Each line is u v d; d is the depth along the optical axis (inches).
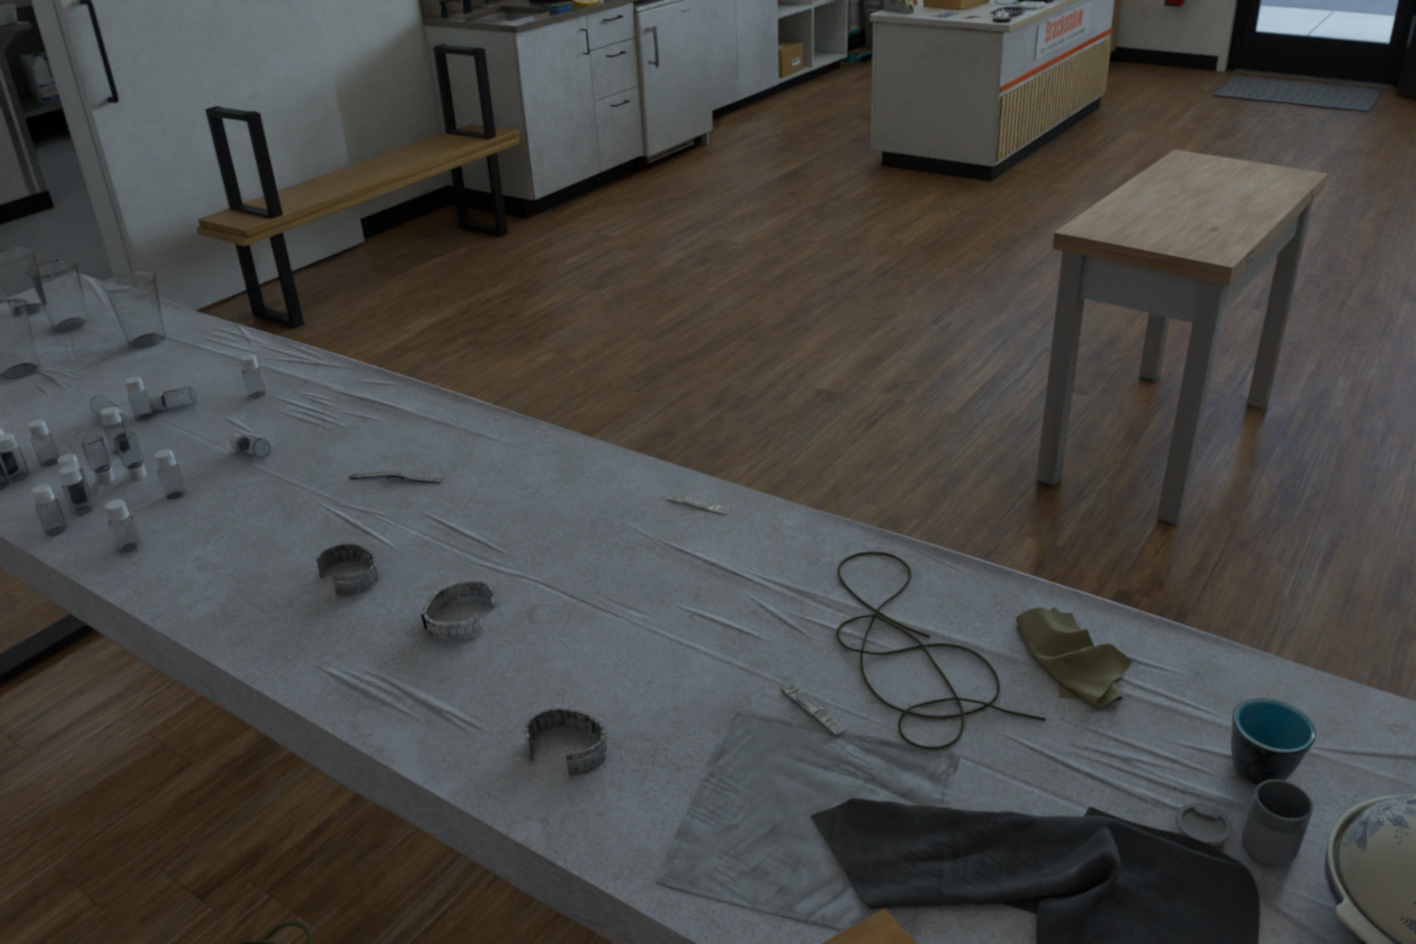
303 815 92.27
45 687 107.06
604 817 51.96
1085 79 255.06
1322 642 104.65
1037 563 117.30
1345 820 46.02
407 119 214.06
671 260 195.95
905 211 212.65
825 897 47.63
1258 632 106.34
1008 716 56.33
